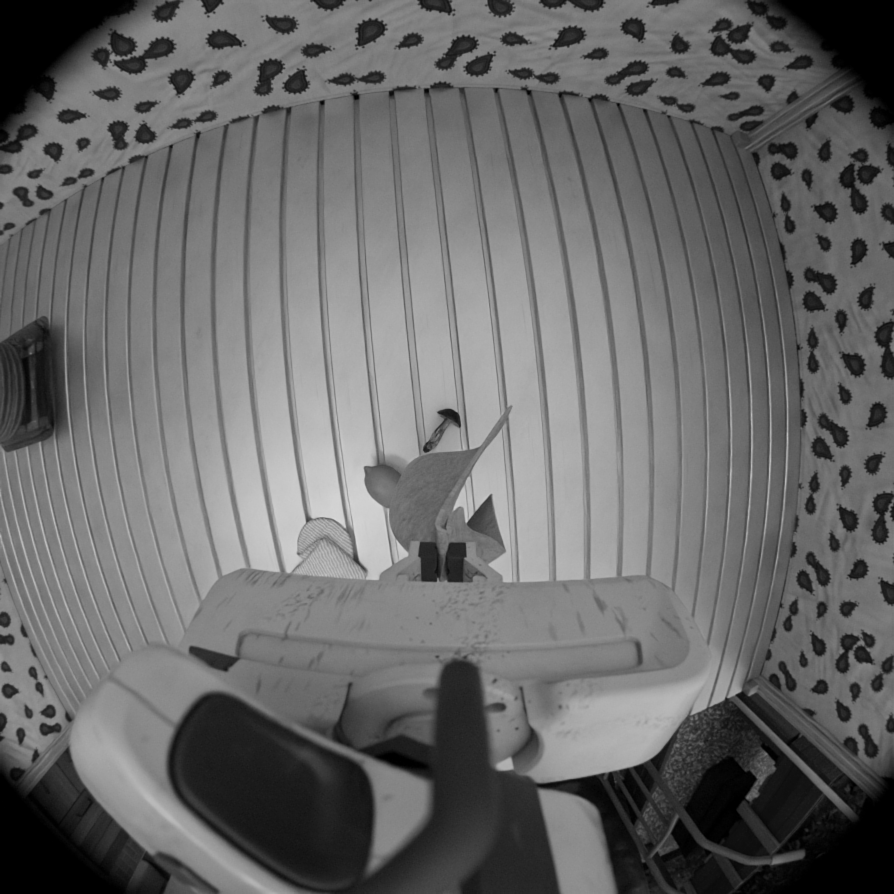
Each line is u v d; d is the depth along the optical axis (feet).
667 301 1.741
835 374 1.537
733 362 1.783
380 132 1.506
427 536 0.781
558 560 1.827
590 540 1.829
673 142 1.601
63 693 1.722
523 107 1.532
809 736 1.385
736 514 1.896
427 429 1.703
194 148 1.425
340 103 1.460
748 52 0.838
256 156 1.466
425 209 1.580
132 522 1.638
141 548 1.658
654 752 0.332
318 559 1.660
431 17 0.970
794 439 1.882
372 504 1.725
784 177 1.469
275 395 1.633
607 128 1.573
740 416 1.823
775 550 1.968
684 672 0.306
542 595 0.483
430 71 1.348
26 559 1.586
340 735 0.347
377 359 1.651
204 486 1.653
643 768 4.789
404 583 0.510
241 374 1.608
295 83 1.264
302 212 1.535
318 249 1.572
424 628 0.427
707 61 1.017
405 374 1.668
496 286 1.649
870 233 1.019
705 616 1.968
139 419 1.583
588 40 1.078
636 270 1.687
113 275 1.466
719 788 4.546
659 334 1.731
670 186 1.650
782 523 1.947
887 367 1.144
